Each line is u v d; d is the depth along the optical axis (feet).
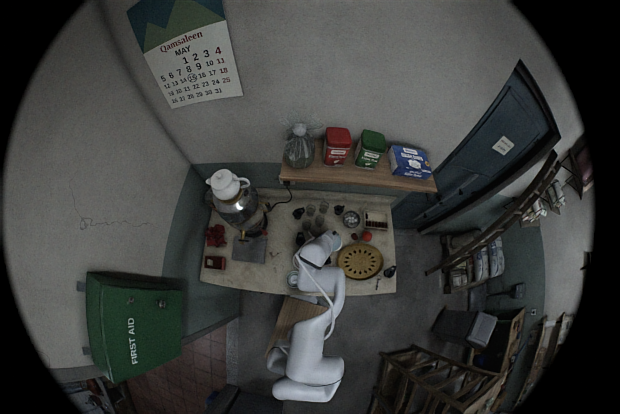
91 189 0.818
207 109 1.637
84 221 0.737
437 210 4.488
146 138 1.516
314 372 0.905
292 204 3.596
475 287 4.824
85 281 0.643
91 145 0.728
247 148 2.319
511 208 1.970
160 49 0.786
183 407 2.892
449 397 0.952
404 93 1.281
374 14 0.638
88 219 0.790
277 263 3.134
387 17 0.629
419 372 2.783
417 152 1.823
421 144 1.880
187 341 2.166
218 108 1.643
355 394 3.752
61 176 0.426
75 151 0.545
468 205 3.639
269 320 5.146
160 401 2.693
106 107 0.770
